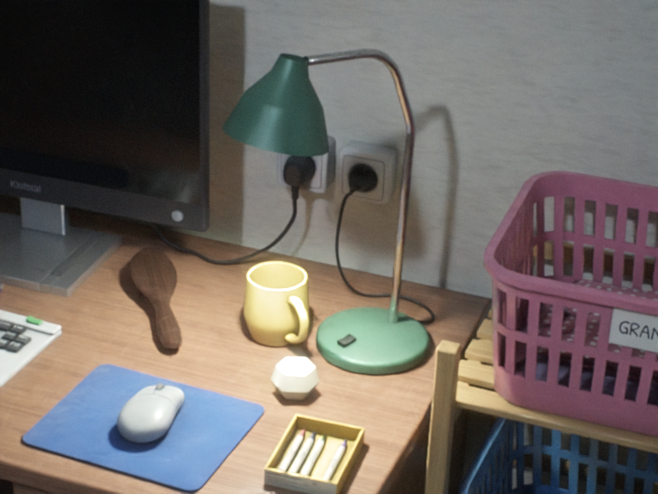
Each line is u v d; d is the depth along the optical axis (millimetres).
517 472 2128
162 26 1938
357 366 1913
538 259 1961
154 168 2037
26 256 2130
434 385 1766
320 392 1880
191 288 2097
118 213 2089
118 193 2074
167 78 1970
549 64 1947
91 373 1890
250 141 1665
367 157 2056
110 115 2022
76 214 2281
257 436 1792
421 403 1867
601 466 2101
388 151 2067
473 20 1957
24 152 2093
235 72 2115
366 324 1979
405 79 2028
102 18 1961
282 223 2196
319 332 1971
